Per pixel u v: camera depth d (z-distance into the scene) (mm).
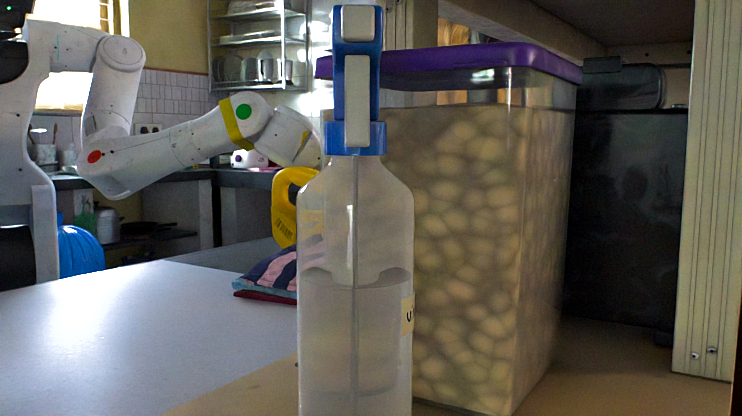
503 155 342
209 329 690
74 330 683
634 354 481
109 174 1109
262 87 4306
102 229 3450
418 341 385
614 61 518
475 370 368
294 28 4425
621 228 510
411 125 369
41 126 3576
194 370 569
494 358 360
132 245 3527
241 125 1078
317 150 1145
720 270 420
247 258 1101
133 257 4010
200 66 4575
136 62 1248
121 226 3851
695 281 428
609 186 512
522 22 766
